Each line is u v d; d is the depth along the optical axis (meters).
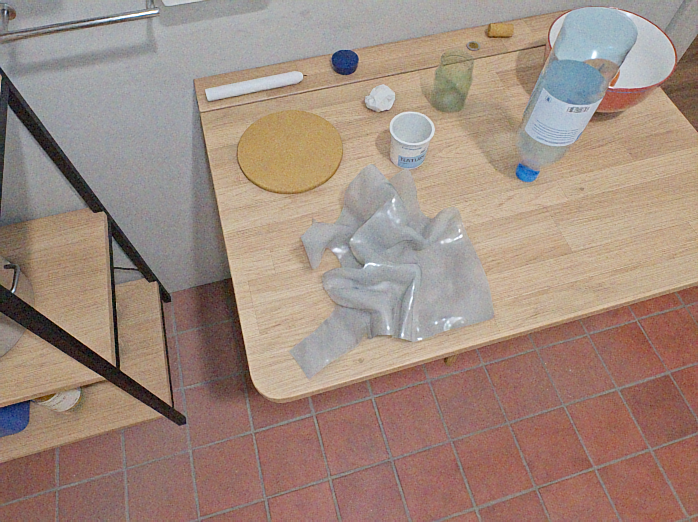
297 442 1.291
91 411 1.189
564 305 0.671
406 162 0.765
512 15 0.963
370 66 0.897
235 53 0.863
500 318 0.661
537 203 0.753
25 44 0.749
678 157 0.800
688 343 1.432
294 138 0.799
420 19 0.911
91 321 0.940
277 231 0.724
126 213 1.138
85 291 0.970
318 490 1.236
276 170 0.767
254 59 0.884
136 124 0.932
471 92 0.867
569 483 1.248
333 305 0.668
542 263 0.702
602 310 0.678
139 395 1.027
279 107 0.846
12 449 1.146
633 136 0.821
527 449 1.287
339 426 1.311
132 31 0.778
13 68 0.775
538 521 1.207
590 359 1.407
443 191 0.762
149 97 0.890
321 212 0.741
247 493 1.232
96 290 0.971
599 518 1.211
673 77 1.977
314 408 1.334
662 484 1.249
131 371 1.237
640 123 0.835
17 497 1.223
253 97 0.857
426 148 0.751
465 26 0.953
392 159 0.782
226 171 0.778
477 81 0.881
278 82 0.854
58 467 1.259
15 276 0.855
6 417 1.081
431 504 1.223
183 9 0.771
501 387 1.365
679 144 0.813
